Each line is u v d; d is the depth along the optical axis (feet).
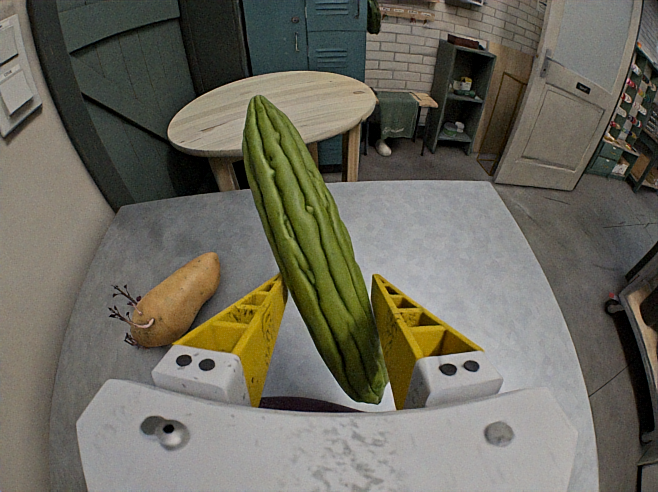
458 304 0.772
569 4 1.977
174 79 2.854
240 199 1.105
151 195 2.636
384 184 1.155
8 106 0.295
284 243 0.360
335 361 0.380
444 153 6.457
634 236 4.513
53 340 0.595
